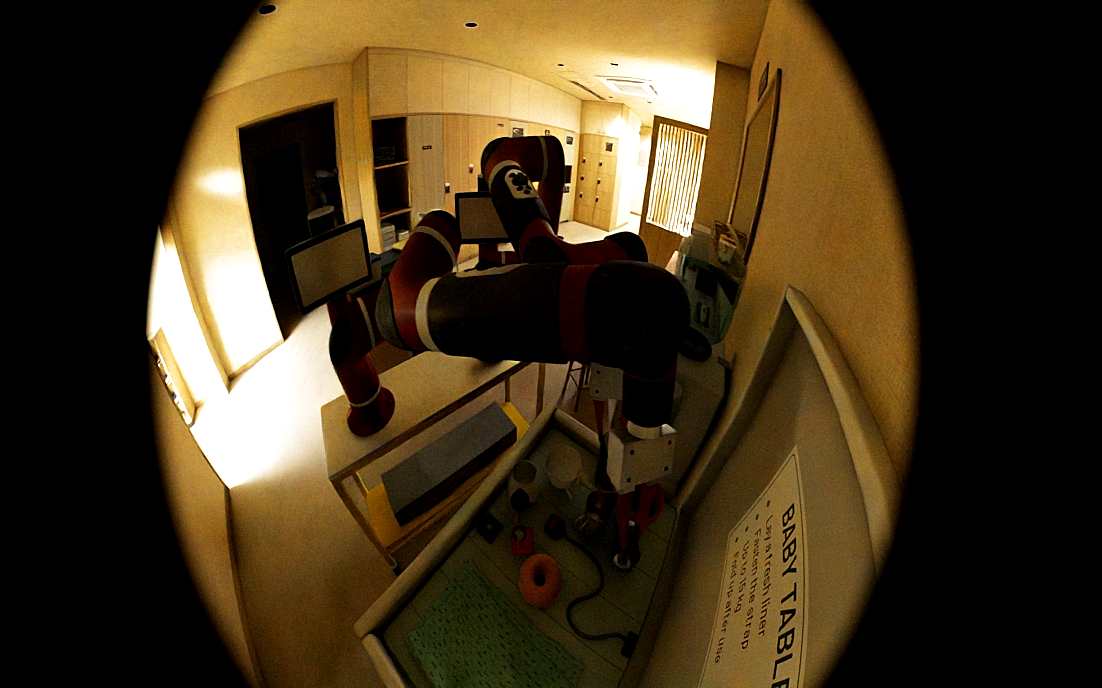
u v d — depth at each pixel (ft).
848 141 0.547
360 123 7.044
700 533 1.649
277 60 3.432
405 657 1.137
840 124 0.599
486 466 4.510
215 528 2.260
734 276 3.069
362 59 5.735
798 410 0.867
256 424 4.891
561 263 0.866
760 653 0.464
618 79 9.974
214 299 4.639
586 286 0.790
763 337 1.724
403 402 3.086
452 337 1.025
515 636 1.329
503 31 6.307
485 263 1.013
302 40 3.338
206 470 2.659
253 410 5.176
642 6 3.866
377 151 7.574
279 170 12.824
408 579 1.431
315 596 2.854
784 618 0.447
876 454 0.270
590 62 8.593
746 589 0.753
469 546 1.752
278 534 3.303
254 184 9.237
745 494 1.174
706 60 5.206
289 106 5.001
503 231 3.167
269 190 12.794
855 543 0.289
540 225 1.326
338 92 6.302
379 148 7.588
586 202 19.698
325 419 2.711
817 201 0.962
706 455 2.476
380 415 2.796
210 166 3.262
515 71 10.916
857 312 0.534
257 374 6.211
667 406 1.135
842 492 0.417
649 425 1.142
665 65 6.838
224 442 4.125
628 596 1.530
